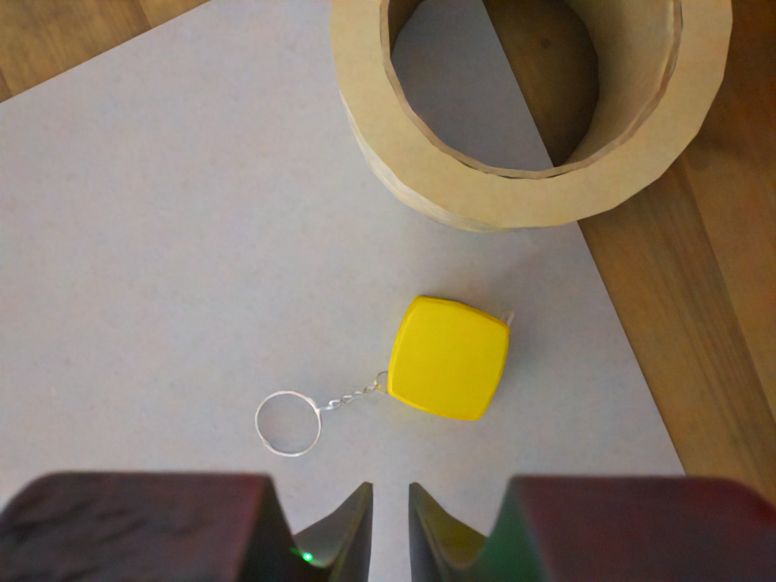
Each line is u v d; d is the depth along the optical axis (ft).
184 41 0.594
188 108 0.601
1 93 0.602
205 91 0.599
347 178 0.608
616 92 0.546
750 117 0.606
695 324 0.626
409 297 0.620
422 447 0.635
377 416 0.632
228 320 0.621
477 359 0.565
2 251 0.614
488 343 0.563
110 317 0.621
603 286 0.619
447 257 0.616
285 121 0.602
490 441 0.634
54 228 0.612
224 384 0.628
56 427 0.632
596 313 0.621
